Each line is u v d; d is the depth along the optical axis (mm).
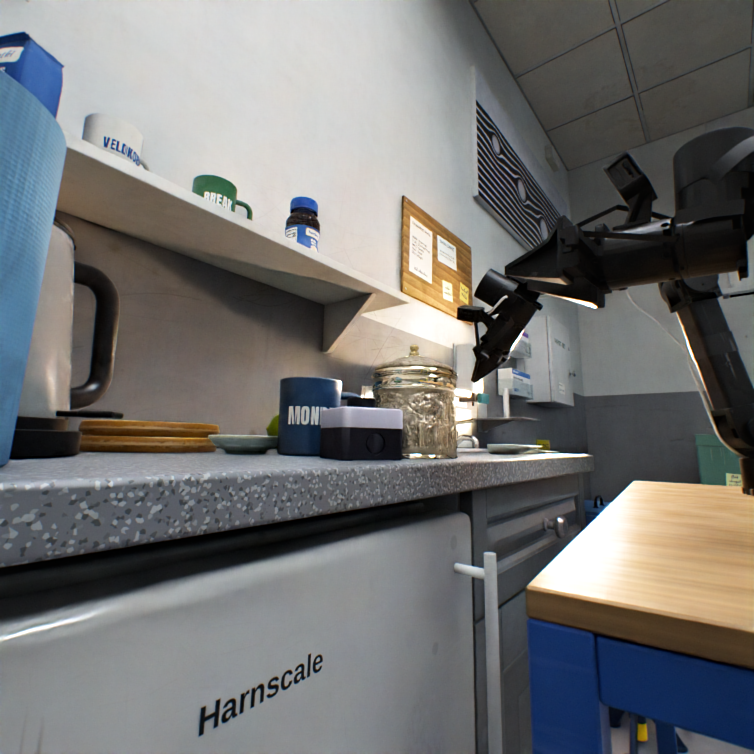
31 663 175
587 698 205
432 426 487
